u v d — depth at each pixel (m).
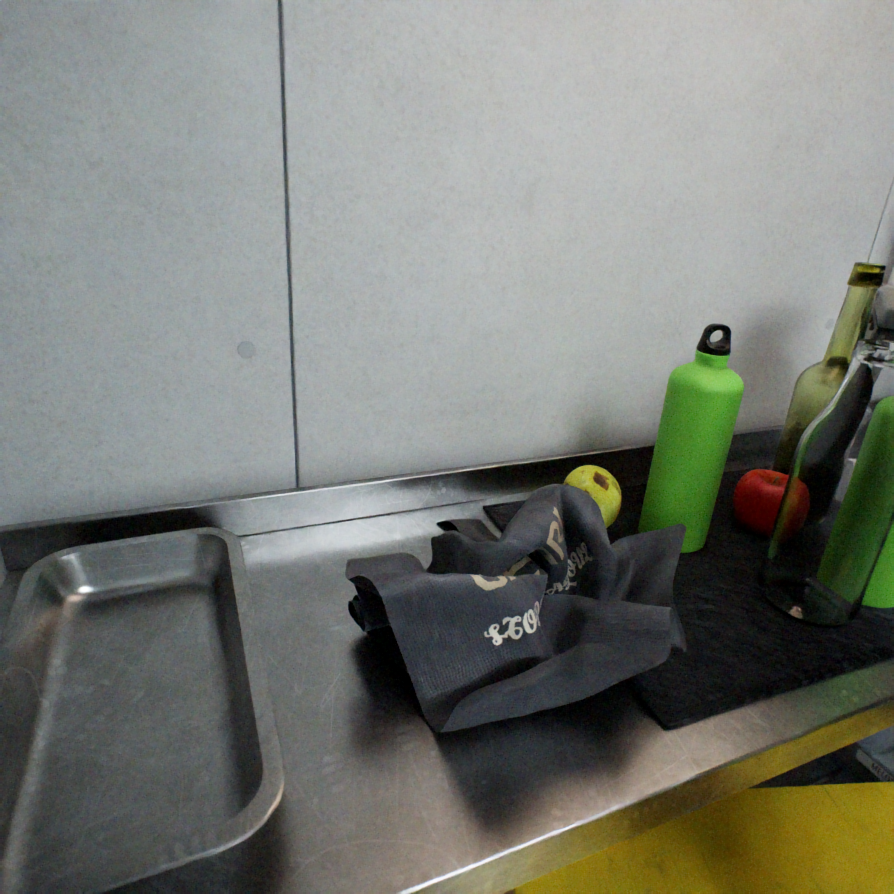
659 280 0.758
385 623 0.481
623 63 0.634
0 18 0.440
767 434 0.910
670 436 0.619
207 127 0.514
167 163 0.513
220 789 0.375
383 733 0.422
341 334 0.628
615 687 0.473
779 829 0.573
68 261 0.512
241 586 0.502
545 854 0.366
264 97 0.522
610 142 0.662
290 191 0.559
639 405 0.823
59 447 0.564
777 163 0.760
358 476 0.699
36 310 0.516
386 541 0.649
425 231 0.621
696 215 0.742
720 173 0.733
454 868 0.340
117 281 0.532
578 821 0.370
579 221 0.684
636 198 0.701
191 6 0.479
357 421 0.672
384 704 0.446
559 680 0.425
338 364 0.639
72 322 0.530
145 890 0.321
